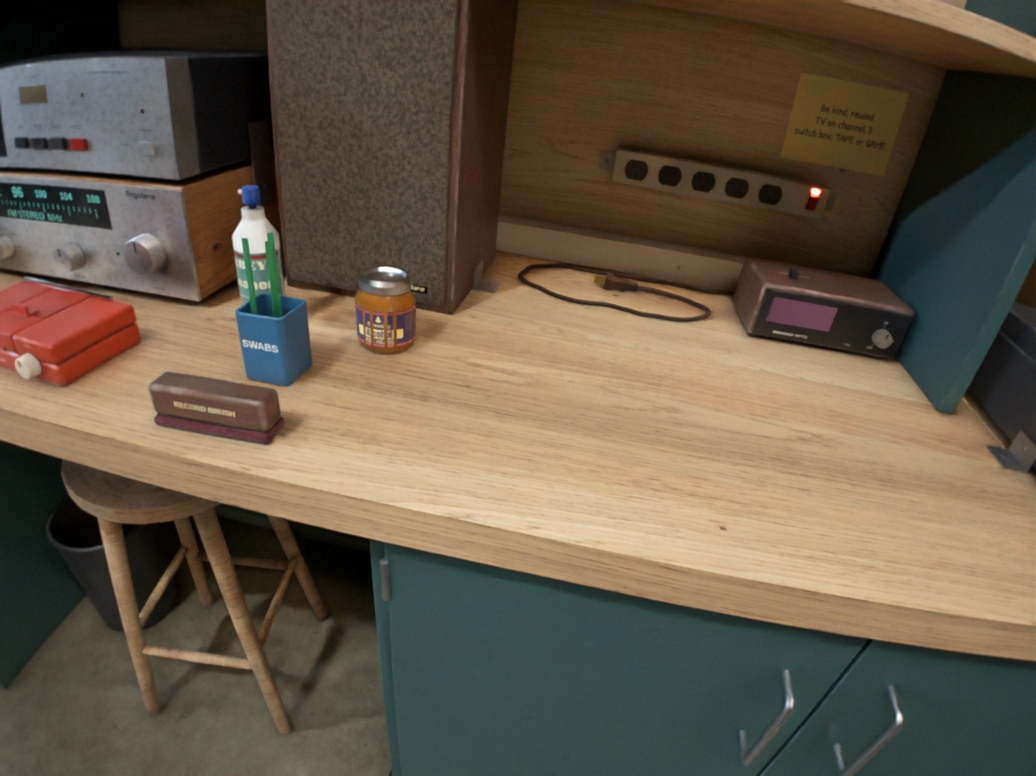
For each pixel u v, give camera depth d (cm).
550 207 90.3
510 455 46.9
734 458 50.6
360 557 146.9
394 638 53.3
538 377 58.5
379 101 56.0
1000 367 61.7
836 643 44.0
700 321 76.8
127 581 87.4
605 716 54.7
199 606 127.2
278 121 58.5
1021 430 56.2
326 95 56.4
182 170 54.0
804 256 87.7
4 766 85.2
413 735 63.7
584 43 77.0
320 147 59.4
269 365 50.1
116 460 43.4
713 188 81.3
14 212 58.3
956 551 43.2
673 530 41.8
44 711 98.4
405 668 55.8
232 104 58.9
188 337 56.6
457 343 62.6
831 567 40.4
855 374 69.0
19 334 45.1
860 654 44.6
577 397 56.1
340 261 66.3
